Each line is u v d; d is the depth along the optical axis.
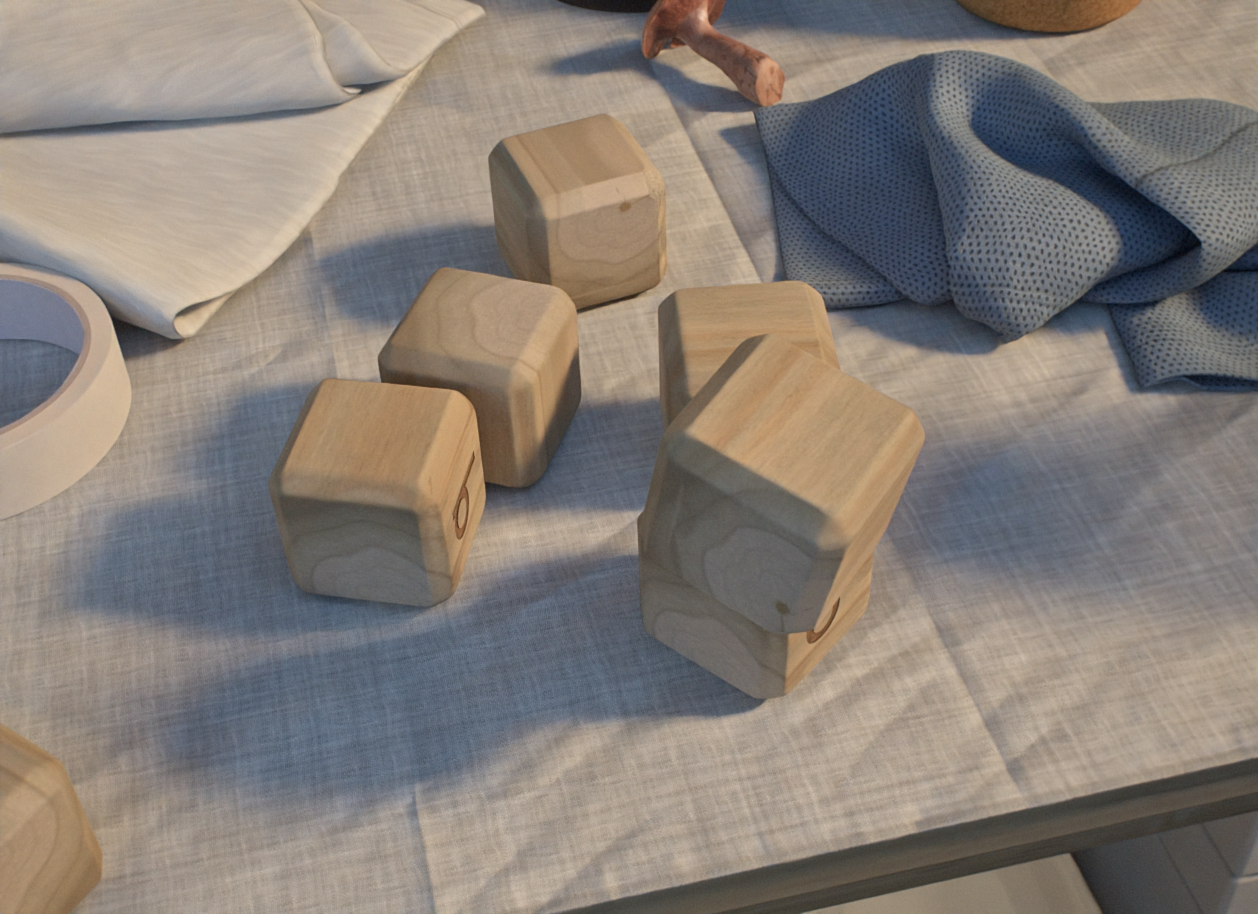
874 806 0.382
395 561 0.416
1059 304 0.485
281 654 0.425
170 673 0.423
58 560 0.454
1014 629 0.417
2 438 0.455
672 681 0.411
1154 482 0.450
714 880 0.380
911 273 0.502
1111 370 0.484
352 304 0.528
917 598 0.426
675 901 0.382
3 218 0.512
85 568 0.451
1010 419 0.471
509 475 0.453
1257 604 0.418
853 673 0.410
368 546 0.415
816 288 0.507
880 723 0.398
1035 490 0.451
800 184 0.552
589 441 0.475
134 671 0.424
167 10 0.607
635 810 0.385
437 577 0.420
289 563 0.431
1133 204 0.493
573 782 0.392
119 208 0.554
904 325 0.504
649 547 0.365
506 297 0.453
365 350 0.511
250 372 0.507
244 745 0.405
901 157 0.542
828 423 0.344
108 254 0.508
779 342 0.357
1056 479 0.453
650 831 0.381
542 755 0.398
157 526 0.461
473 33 0.646
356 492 0.405
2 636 0.436
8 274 0.509
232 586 0.443
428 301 0.453
